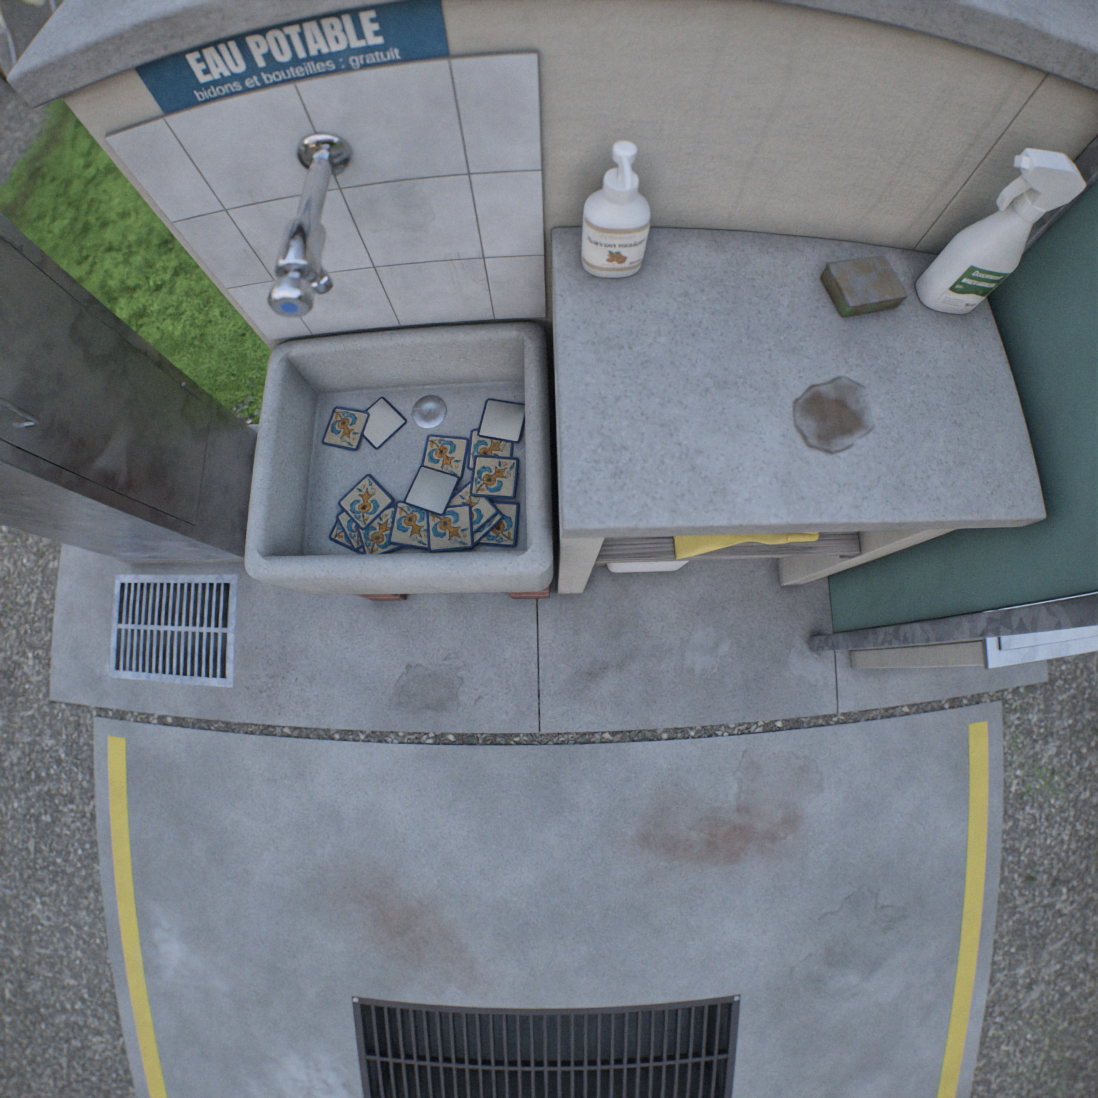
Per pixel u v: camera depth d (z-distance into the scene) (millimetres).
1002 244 477
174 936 1195
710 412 592
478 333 847
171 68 371
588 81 445
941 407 587
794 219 618
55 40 313
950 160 478
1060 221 476
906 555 919
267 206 572
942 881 1163
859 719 1280
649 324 618
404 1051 1131
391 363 907
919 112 427
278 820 1270
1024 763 1219
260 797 1283
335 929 1205
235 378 1544
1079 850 1143
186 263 1657
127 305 1638
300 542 922
